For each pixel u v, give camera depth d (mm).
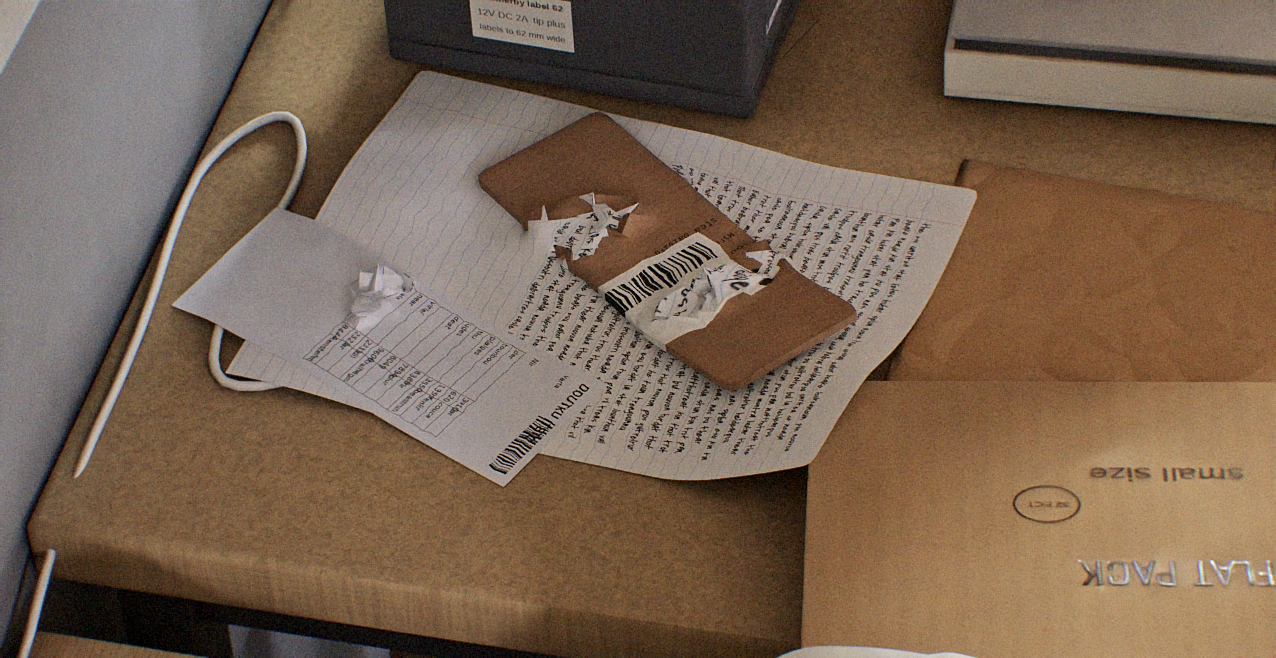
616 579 1497
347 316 1606
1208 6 1676
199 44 1689
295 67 1741
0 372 1494
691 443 1547
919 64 1718
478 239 1644
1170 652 1371
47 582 1538
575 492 1533
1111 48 1660
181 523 1533
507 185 1666
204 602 1604
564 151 1680
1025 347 1578
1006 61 1673
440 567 1507
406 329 1603
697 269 1616
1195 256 1613
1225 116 1671
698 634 1478
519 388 1577
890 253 1625
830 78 1714
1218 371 1561
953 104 1696
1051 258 1617
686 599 1487
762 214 1649
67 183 1543
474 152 1688
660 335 1589
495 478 1541
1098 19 1673
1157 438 1503
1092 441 1503
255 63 1745
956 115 1691
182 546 1523
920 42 1730
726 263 1620
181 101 1674
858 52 1727
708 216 1643
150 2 1616
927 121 1689
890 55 1724
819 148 1679
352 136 1703
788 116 1696
